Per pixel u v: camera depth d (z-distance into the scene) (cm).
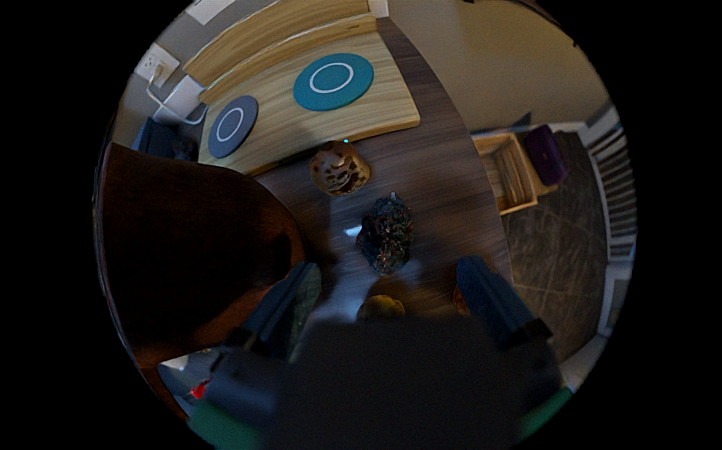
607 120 34.1
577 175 76.3
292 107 18.3
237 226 8.7
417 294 16.3
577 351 56.4
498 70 36.2
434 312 15.9
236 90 20.7
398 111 16.5
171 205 5.2
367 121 16.8
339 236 17.9
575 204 75.5
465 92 47.1
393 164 17.9
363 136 17.7
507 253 15.4
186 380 106.1
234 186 9.8
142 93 11.9
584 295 65.6
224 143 18.9
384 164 18.0
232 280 7.7
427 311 16.0
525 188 66.8
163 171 5.3
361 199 18.0
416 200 17.2
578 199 75.1
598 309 57.0
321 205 18.4
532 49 24.0
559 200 78.7
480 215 16.2
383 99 16.9
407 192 17.4
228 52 16.3
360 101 17.2
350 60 17.5
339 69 17.5
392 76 17.0
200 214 6.6
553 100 47.4
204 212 6.9
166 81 15.2
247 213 9.6
